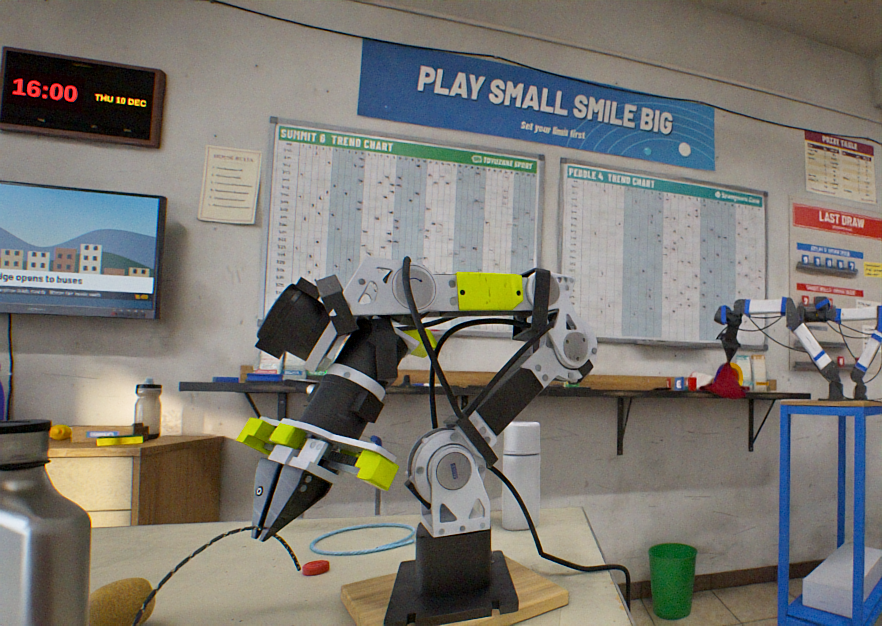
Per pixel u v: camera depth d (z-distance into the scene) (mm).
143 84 1751
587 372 615
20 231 1552
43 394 1657
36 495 256
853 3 2537
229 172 1868
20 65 1628
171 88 1808
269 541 710
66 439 1583
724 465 2558
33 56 1641
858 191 2899
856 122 2916
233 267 1868
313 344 428
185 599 503
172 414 1788
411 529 792
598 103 2385
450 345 2136
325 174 1971
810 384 2747
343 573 598
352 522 831
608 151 2392
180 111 1817
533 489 833
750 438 2603
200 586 538
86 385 1700
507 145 2238
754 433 2621
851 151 2893
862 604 1716
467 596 485
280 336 415
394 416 2052
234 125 1878
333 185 1980
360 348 454
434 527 481
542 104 2292
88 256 1615
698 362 2525
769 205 2693
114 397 1728
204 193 1832
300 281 431
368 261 445
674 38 2533
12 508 244
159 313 1696
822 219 2797
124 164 1753
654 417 2439
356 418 442
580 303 2317
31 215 1563
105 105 1710
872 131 2955
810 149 2794
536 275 558
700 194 2538
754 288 2627
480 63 2204
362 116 2037
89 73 1696
